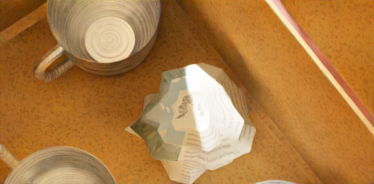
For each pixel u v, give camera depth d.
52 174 0.496
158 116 0.468
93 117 0.524
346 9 0.364
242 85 0.531
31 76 0.531
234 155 0.480
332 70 0.544
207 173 0.516
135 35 0.539
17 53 0.535
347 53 0.377
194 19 0.534
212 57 0.538
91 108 0.526
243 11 0.440
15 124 0.521
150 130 0.474
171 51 0.539
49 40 0.539
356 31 0.365
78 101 0.527
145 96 0.515
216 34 0.510
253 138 0.524
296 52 0.407
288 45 0.411
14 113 0.523
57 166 0.491
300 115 0.462
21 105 0.525
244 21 0.448
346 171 0.452
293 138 0.506
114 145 0.519
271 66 0.453
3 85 0.529
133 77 0.533
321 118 0.432
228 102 0.475
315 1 0.378
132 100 0.528
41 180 0.494
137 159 0.517
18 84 0.529
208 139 0.461
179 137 0.461
